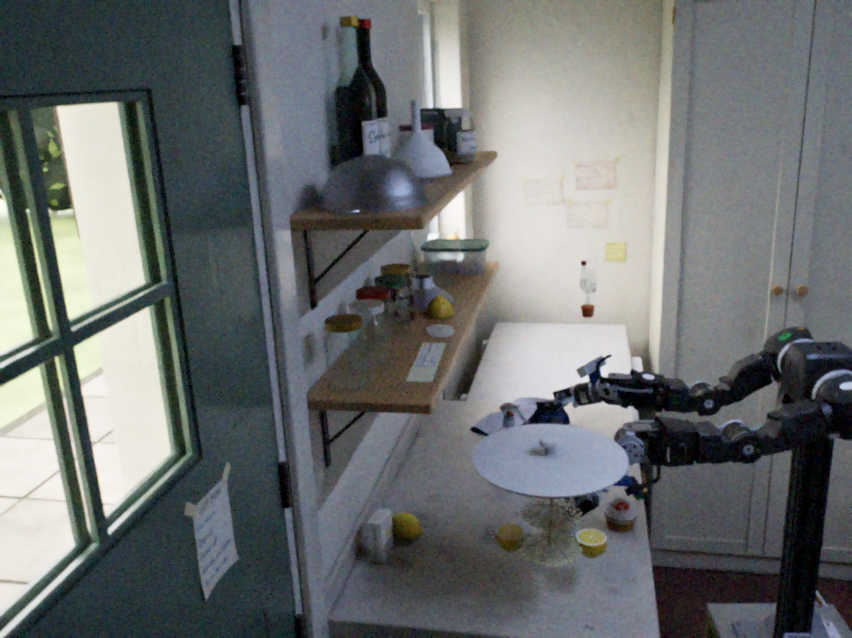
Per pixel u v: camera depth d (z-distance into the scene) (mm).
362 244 1655
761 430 1566
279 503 1232
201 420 978
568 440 1468
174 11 898
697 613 2747
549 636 1351
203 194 972
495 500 1785
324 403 1303
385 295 1471
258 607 1160
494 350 2889
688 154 2544
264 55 1096
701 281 2655
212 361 1004
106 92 783
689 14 2416
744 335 2681
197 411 967
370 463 1745
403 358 1473
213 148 996
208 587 998
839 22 2350
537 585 1485
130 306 829
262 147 1107
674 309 2694
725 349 2707
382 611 1433
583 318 3229
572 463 1381
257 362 1141
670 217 2606
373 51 1711
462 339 1569
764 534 2884
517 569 1536
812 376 1618
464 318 1694
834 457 2745
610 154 3016
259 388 1149
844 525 2811
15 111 665
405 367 1427
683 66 2463
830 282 2575
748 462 1520
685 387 1832
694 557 2976
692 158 2545
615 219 3084
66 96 722
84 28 739
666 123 2590
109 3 777
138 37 827
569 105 2993
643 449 1531
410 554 1599
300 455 1262
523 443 1464
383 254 1828
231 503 1065
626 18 2864
